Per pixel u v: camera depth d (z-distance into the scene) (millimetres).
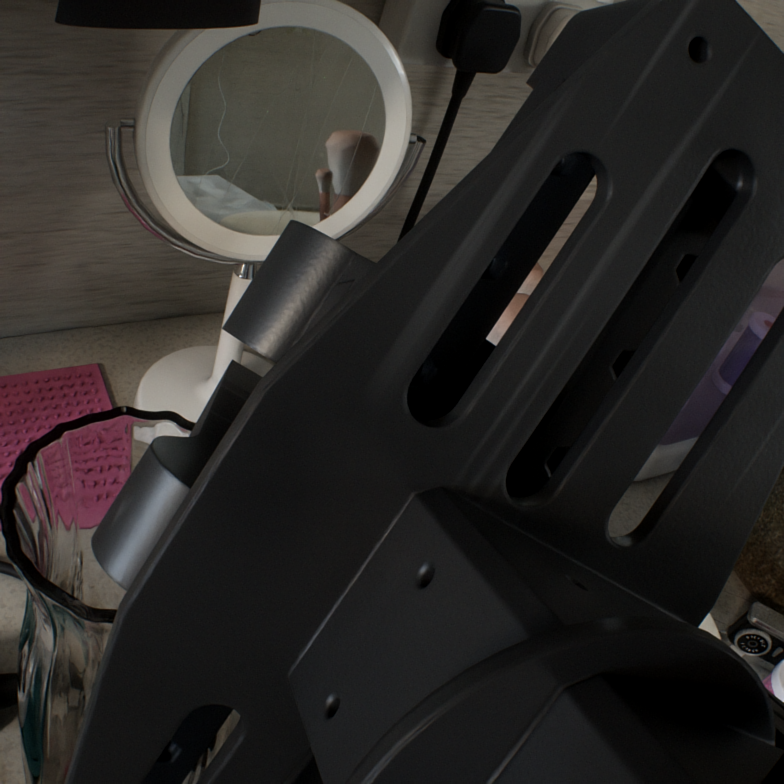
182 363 510
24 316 506
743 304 93
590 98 81
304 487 84
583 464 93
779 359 97
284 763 93
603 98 81
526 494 109
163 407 481
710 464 99
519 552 80
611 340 106
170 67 337
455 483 89
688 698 61
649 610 97
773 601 503
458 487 89
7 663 362
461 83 467
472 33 435
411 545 83
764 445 100
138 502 123
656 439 95
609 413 92
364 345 81
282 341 119
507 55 456
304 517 85
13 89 400
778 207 91
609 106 81
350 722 75
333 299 116
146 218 388
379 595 83
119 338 533
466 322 100
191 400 487
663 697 60
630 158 84
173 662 85
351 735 74
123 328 540
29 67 395
